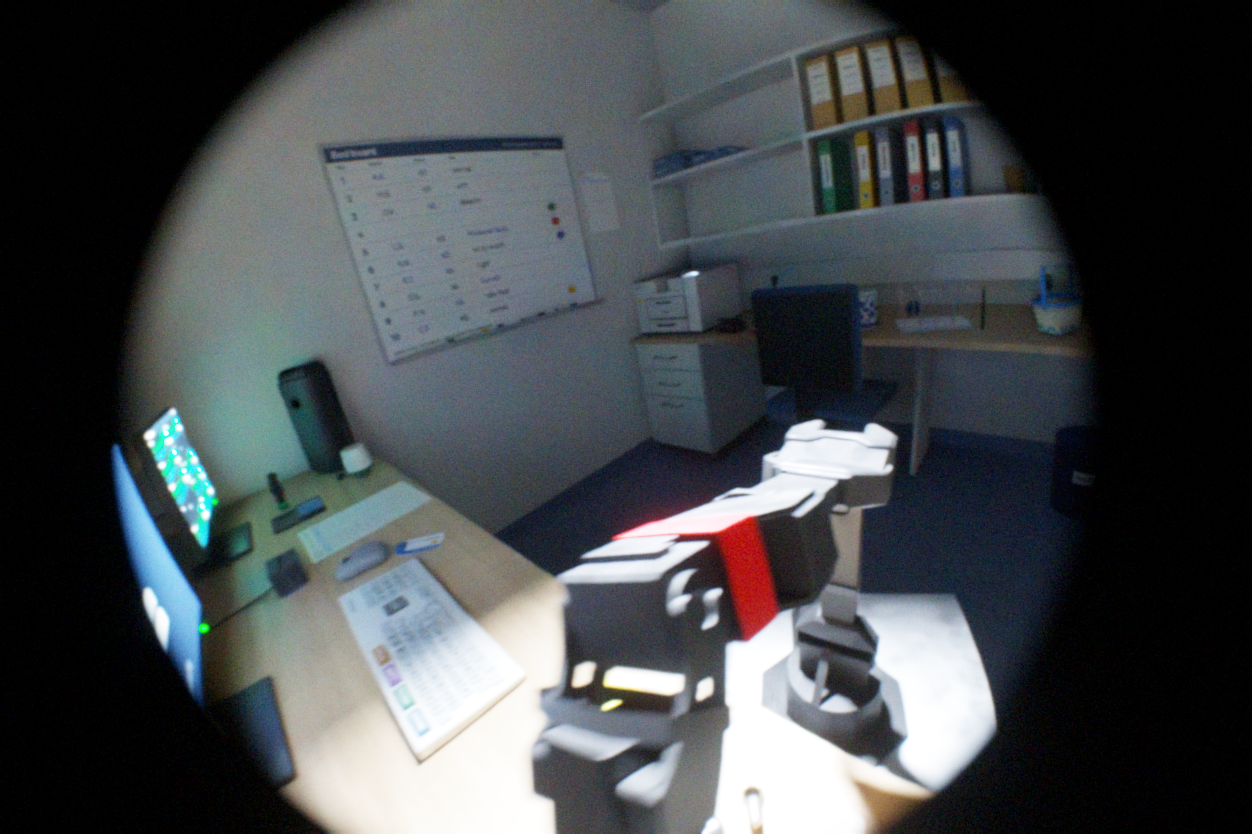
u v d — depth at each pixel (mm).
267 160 1247
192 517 823
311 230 1385
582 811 106
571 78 1992
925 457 2053
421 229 1632
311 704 525
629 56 2213
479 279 1827
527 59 1819
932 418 2101
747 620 148
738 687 638
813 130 1799
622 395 2527
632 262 2440
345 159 1404
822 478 315
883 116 1509
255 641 661
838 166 1799
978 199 1396
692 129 2414
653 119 2323
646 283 2320
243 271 1265
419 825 365
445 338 1763
